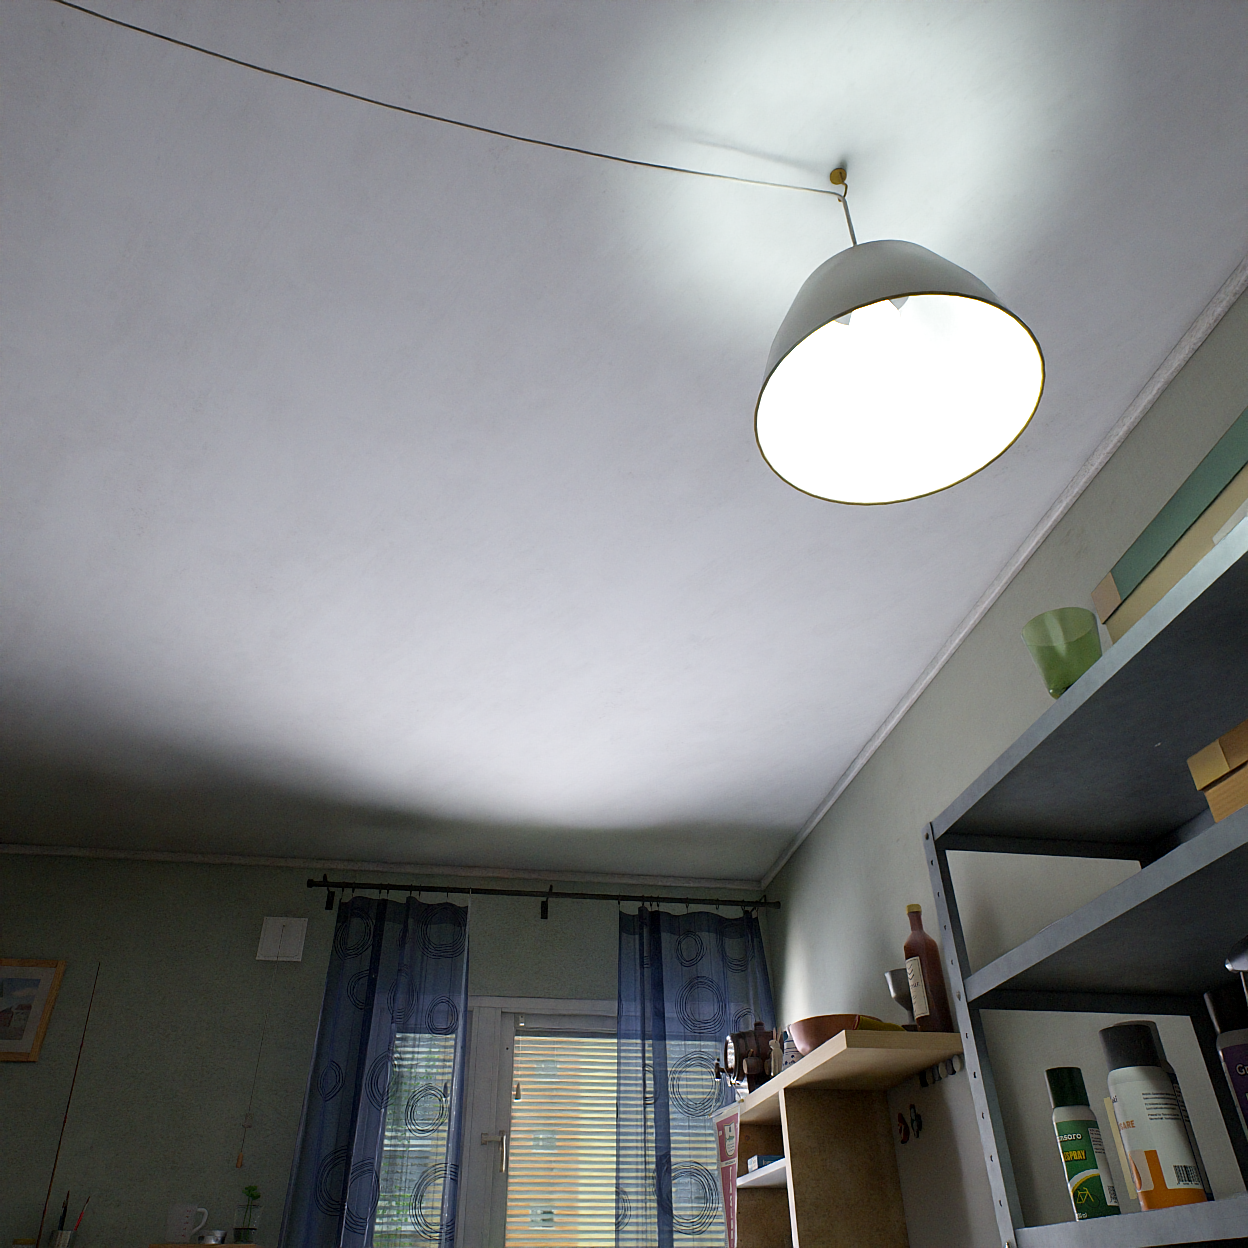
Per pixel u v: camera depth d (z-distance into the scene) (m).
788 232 1.479
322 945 3.333
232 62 1.147
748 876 3.662
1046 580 2.010
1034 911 1.953
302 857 3.472
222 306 1.578
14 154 1.369
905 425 1.283
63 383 1.705
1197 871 1.052
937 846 1.546
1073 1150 1.220
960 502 1.976
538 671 2.482
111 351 1.649
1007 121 1.344
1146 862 1.592
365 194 1.423
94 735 2.734
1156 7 1.227
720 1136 2.768
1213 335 1.594
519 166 1.390
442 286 1.551
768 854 3.487
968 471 1.220
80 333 1.619
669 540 2.066
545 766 2.912
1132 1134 1.088
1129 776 1.404
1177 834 1.555
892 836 2.629
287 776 2.951
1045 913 1.916
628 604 2.251
